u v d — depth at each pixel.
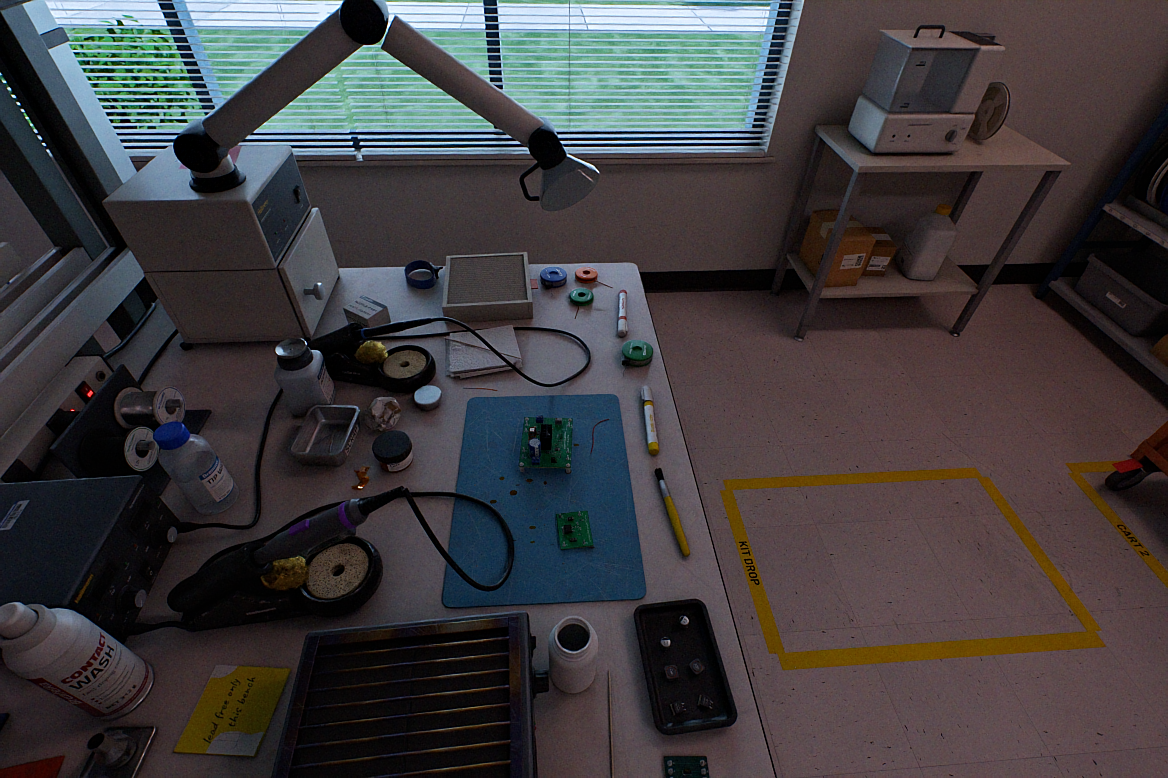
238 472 0.746
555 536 0.685
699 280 2.493
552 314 1.016
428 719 0.476
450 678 0.500
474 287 1.018
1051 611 1.480
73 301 0.858
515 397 0.857
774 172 2.176
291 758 0.446
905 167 1.791
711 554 0.674
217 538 0.675
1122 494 1.762
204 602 0.576
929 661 1.380
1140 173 2.110
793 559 1.572
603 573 0.651
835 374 2.140
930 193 2.289
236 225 0.788
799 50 1.887
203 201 0.762
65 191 0.943
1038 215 2.399
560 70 1.856
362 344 0.844
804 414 1.982
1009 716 1.295
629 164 2.111
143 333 0.950
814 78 1.952
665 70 1.883
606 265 1.140
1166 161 2.019
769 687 1.328
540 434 0.785
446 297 0.984
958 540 1.628
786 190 2.232
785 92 1.976
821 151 2.072
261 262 0.830
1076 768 1.224
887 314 2.431
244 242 0.806
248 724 0.531
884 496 1.735
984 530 1.655
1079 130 2.153
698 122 2.023
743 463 1.816
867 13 1.827
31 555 0.541
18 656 0.446
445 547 0.673
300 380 0.773
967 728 1.275
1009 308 2.485
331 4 1.692
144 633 0.592
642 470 0.764
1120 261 2.358
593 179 2.141
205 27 1.715
